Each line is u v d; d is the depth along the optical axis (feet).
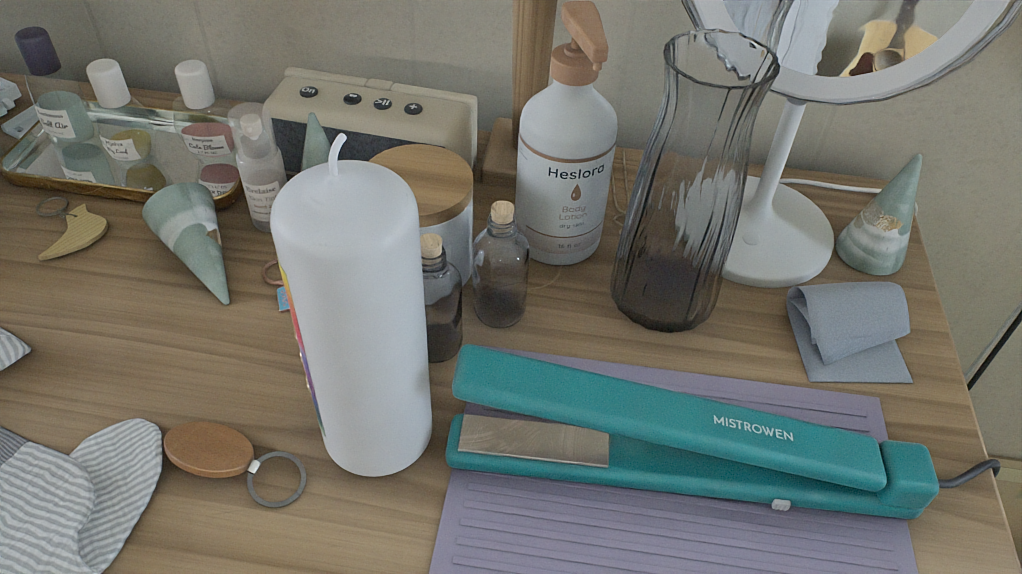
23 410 1.694
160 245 2.058
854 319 1.847
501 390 1.420
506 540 1.515
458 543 1.504
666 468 1.568
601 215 1.985
